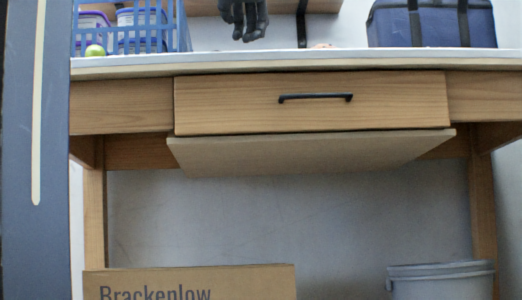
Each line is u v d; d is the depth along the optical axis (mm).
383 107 1196
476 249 1690
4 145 461
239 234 1737
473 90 1229
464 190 1783
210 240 1731
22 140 477
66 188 511
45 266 482
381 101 1198
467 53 1196
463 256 1755
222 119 1179
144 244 1721
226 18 1384
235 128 1178
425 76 1209
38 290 472
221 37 1814
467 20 1525
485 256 1670
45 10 508
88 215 1639
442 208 1772
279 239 1740
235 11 1378
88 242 1629
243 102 1186
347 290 1728
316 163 1513
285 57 1178
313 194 1762
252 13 1375
